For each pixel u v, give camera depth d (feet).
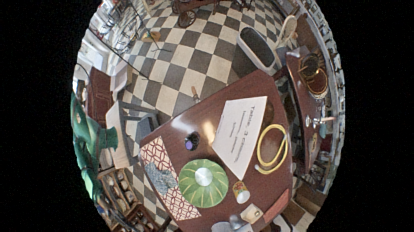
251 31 2.480
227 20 4.663
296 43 4.796
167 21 4.661
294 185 3.739
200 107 1.690
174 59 4.388
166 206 1.489
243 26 4.644
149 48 4.472
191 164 1.449
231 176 1.587
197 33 4.536
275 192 1.521
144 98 4.212
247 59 2.848
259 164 1.604
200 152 1.625
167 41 4.496
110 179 2.169
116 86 3.983
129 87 4.263
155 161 1.589
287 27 1.848
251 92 1.722
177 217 1.460
